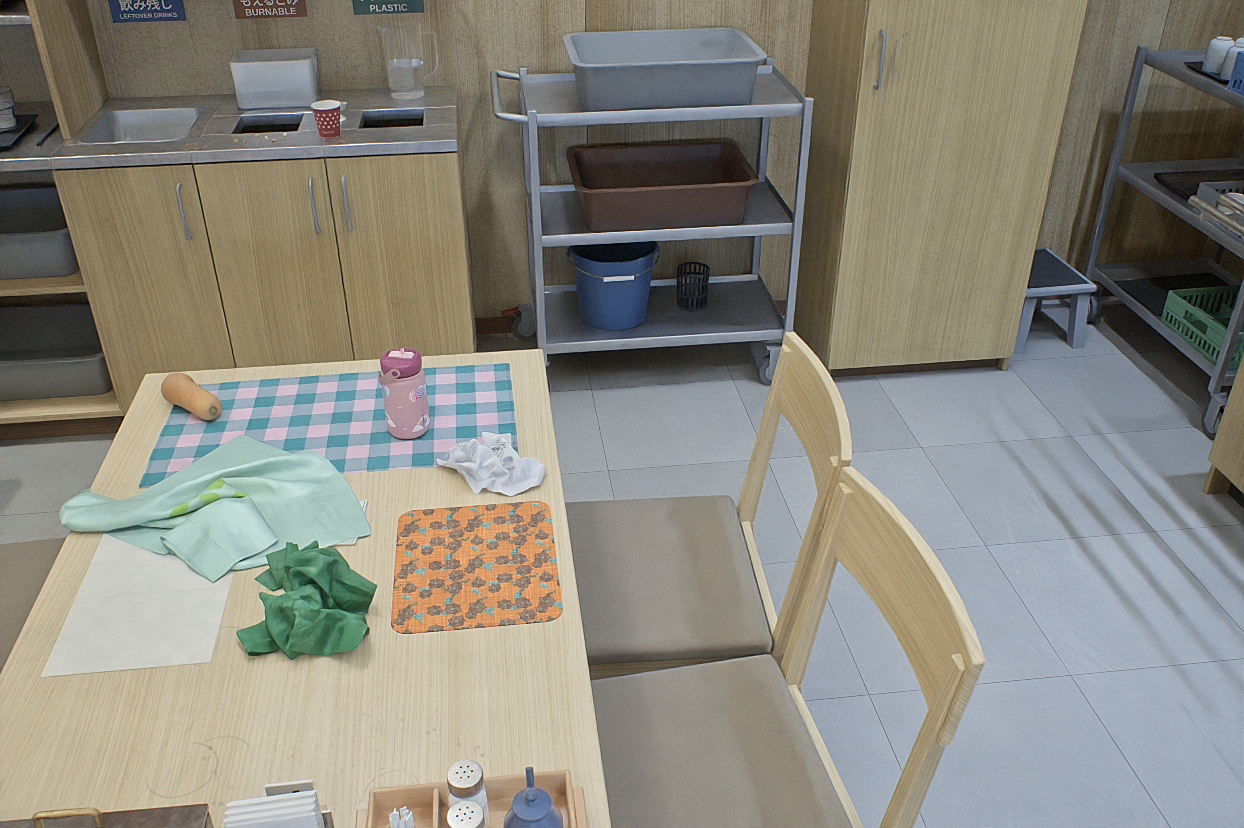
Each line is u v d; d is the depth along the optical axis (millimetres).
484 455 1746
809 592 1729
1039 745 2208
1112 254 3880
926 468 3043
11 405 3173
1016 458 3082
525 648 1436
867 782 2134
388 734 1314
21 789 1249
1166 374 3478
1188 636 2471
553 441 1857
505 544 1618
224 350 3068
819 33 3253
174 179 2803
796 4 3297
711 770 1613
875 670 2388
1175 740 2217
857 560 1629
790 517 2857
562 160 3463
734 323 3429
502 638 1452
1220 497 2918
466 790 1141
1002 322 3387
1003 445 3138
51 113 3061
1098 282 3927
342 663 1415
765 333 3343
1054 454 3097
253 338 3059
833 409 1798
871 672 2383
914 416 3275
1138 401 3339
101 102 3111
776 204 3348
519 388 2009
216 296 2982
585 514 2146
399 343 3121
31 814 1220
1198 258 3931
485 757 1283
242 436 1872
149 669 1409
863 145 3031
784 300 3815
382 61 3221
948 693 1340
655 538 2080
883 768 2162
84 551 1614
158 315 2990
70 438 3205
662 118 2956
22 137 2877
